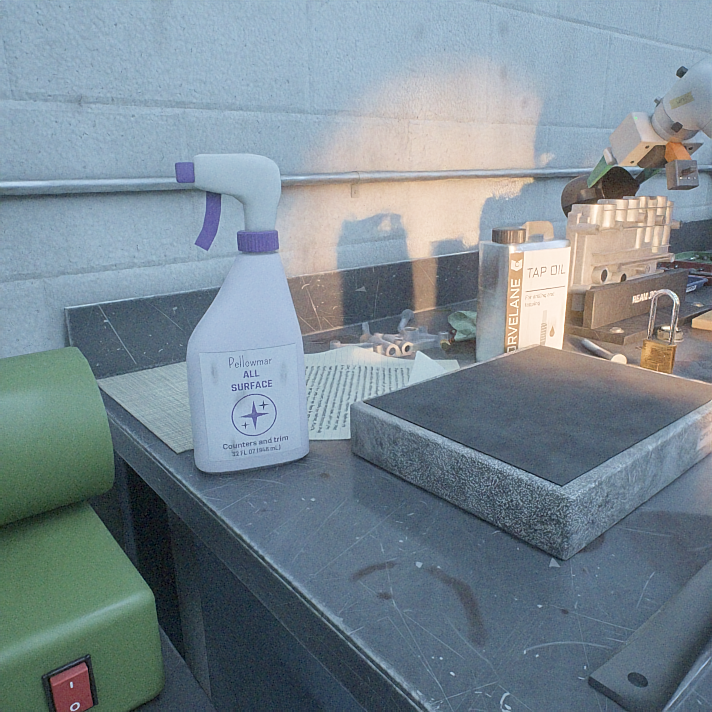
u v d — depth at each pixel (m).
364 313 1.062
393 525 0.461
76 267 0.769
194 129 0.825
